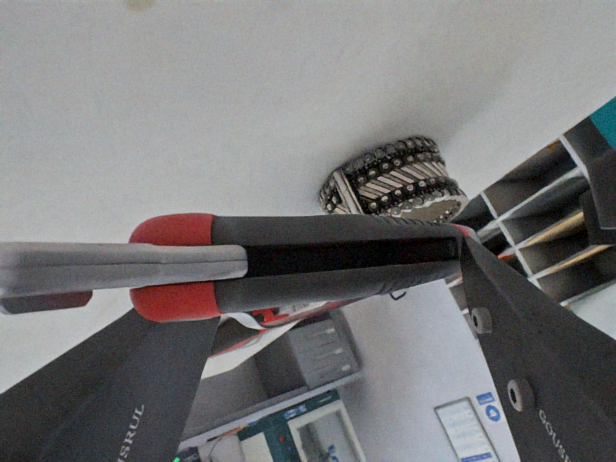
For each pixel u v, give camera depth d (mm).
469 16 163
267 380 4040
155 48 124
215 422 3147
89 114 136
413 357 3615
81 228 189
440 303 3380
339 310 4222
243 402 4009
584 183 2277
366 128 205
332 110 182
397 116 206
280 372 3876
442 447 3479
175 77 136
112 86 130
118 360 94
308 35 141
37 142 138
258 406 3343
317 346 3822
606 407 73
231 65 140
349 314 4126
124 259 67
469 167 302
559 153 2457
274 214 250
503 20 172
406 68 176
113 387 91
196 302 89
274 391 3971
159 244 89
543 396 90
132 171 168
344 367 3844
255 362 4166
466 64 190
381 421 3941
